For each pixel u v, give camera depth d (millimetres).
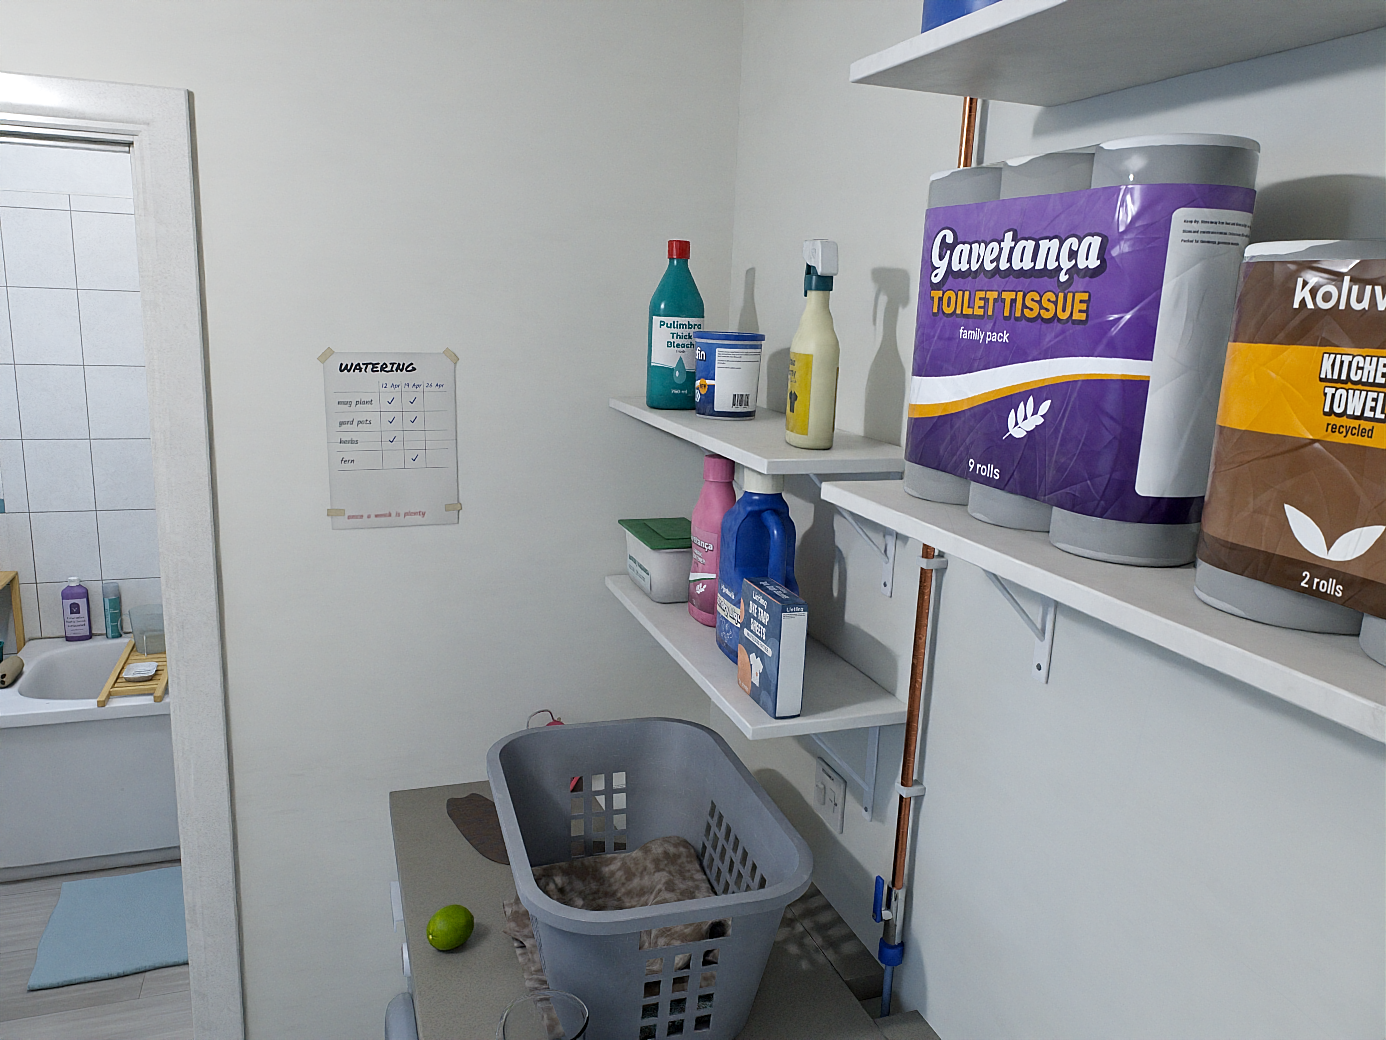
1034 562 744
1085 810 1023
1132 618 642
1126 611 647
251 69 1539
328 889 1857
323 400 1674
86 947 2780
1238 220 695
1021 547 789
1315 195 765
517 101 1675
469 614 1835
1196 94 865
